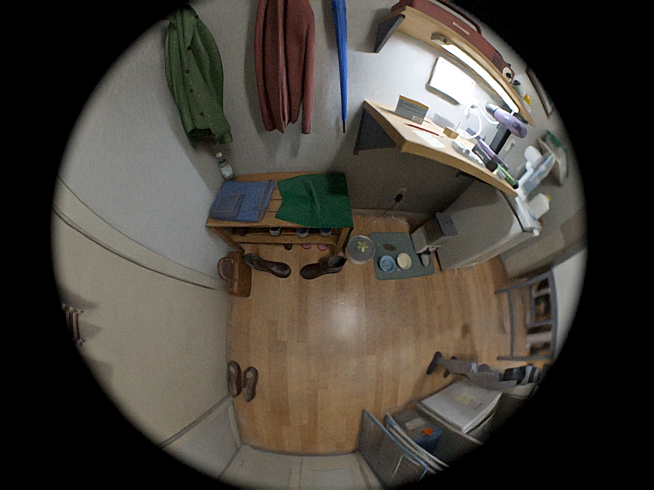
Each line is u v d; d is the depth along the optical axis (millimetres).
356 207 1147
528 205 327
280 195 705
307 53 213
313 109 489
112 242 138
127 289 179
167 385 160
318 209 652
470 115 331
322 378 634
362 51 243
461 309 805
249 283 857
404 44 172
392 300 886
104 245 111
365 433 360
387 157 705
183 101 238
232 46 176
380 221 1193
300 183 742
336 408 511
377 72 314
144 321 211
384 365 665
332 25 152
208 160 594
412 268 995
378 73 317
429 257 1015
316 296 899
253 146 639
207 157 580
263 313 827
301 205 672
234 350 680
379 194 996
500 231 430
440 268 994
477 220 609
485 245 543
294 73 277
